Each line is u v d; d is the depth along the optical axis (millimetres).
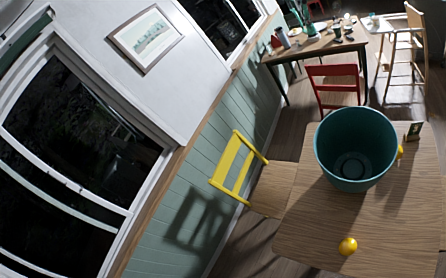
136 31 786
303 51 1280
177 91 1036
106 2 630
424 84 747
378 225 356
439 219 175
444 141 526
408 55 1076
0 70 264
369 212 407
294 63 2496
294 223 580
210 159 1250
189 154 1116
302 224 557
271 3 2017
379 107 1176
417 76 918
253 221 1411
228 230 1434
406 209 303
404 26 1232
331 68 837
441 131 573
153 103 926
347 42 978
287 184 999
